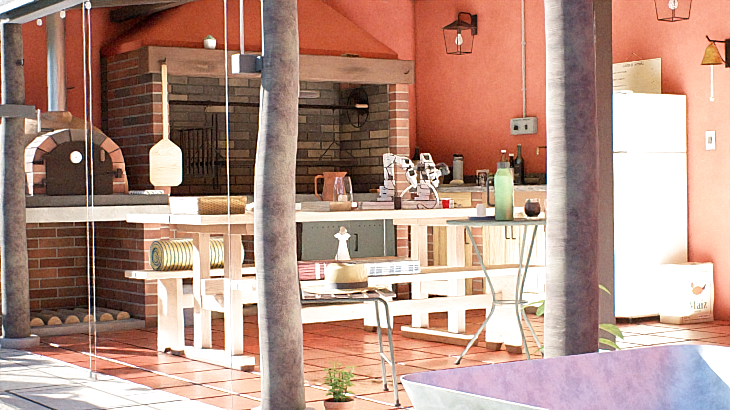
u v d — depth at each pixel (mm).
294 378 4613
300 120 9770
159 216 6120
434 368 6006
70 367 6232
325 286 5115
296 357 4623
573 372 2294
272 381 4594
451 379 2139
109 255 8442
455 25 9676
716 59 7682
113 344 7150
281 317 4594
